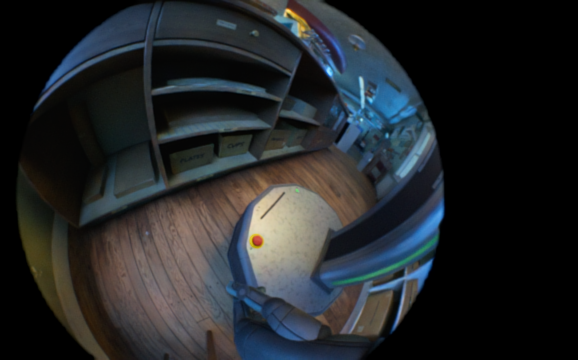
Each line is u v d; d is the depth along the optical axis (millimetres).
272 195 461
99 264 318
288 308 65
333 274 220
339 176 1296
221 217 650
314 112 857
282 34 152
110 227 458
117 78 286
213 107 560
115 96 372
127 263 390
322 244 363
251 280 272
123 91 386
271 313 67
